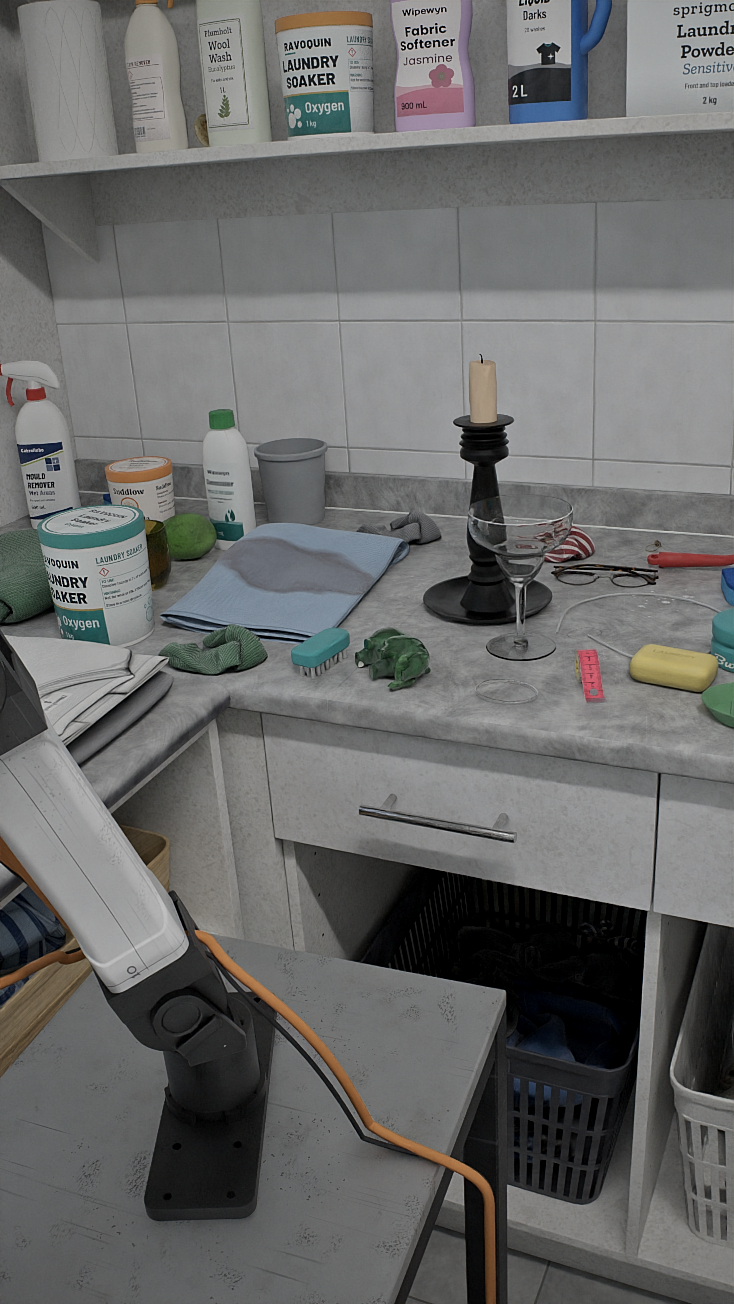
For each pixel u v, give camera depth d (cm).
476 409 131.3
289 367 179.8
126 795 112.9
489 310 163.1
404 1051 80.8
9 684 58.1
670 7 122.5
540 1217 147.6
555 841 118.5
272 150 140.1
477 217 158.5
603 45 143.3
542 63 130.6
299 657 124.1
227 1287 63.9
